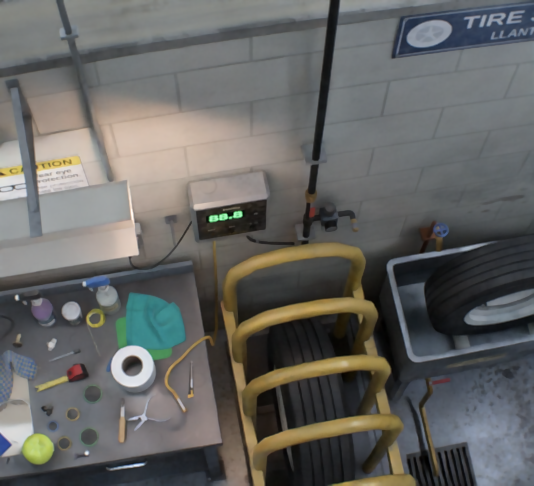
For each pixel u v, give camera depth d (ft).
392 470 12.055
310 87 8.912
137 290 12.160
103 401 11.598
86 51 7.734
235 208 10.232
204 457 13.560
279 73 8.595
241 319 14.771
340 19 7.960
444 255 12.820
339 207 11.562
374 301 15.159
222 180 10.207
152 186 10.167
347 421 10.725
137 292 12.149
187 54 8.056
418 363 12.451
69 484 13.376
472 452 14.325
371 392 12.473
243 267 11.645
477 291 11.562
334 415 11.992
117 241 8.250
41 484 13.367
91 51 7.740
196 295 12.142
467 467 14.581
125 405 11.583
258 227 10.803
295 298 14.329
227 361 14.860
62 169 9.455
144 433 11.452
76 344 11.874
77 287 12.023
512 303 12.957
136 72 8.158
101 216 8.091
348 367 11.023
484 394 14.680
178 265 12.014
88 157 9.344
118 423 11.495
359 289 12.997
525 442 14.382
